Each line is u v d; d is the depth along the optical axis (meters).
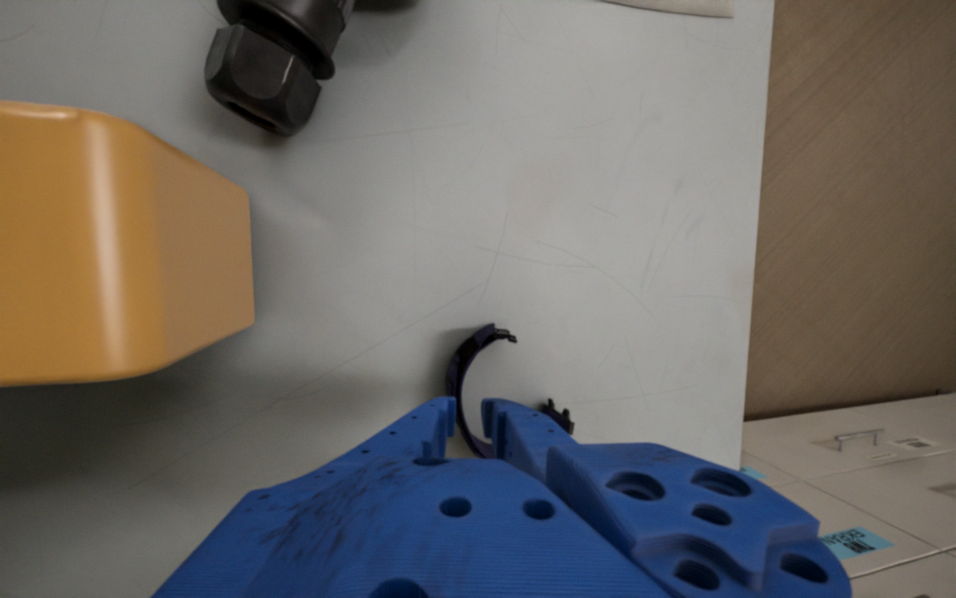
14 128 0.061
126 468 0.137
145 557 0.141
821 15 1.175
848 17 1.202
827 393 1.357
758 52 0.185
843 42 1.208
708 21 0.176
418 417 0.094
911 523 0.707
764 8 0.183
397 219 0.151
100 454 0.134
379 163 0.147
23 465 0.129
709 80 0.180
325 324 0.148
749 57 0.184
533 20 0.156
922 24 1.284
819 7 1.170
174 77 0.128
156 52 0.126
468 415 0.167
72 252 0.065
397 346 0.156
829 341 1.332
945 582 0.577
